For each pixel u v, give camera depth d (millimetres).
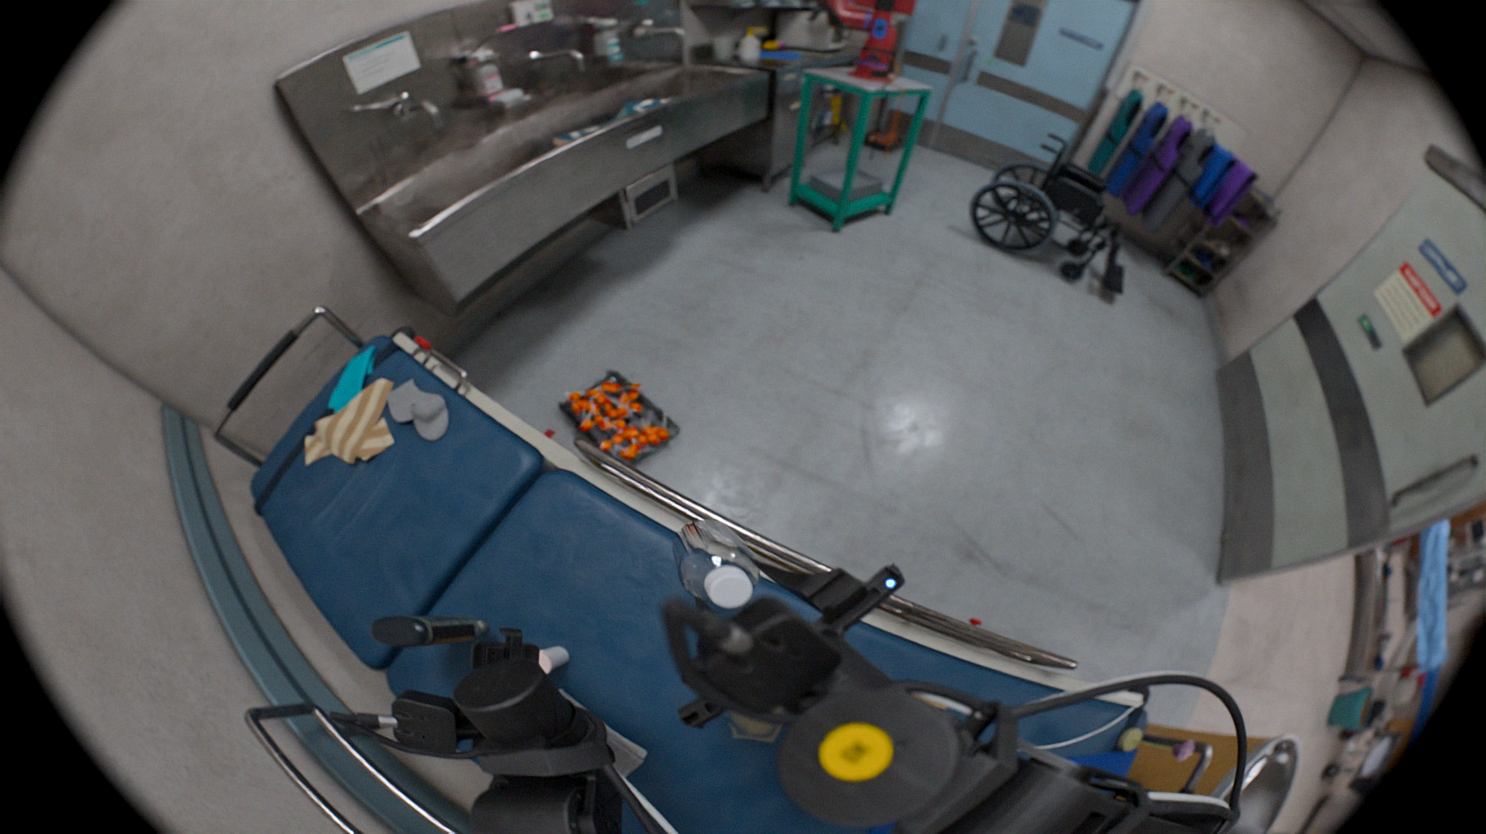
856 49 2120
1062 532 1289
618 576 536
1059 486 1391
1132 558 1204
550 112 1238
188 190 362
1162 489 1361
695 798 350
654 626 500
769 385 1612
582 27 1037
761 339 1730
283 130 529
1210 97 1117
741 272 1947
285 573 575
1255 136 1066
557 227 1182
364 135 737
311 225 805
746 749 401
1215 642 910
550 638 478
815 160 2647
